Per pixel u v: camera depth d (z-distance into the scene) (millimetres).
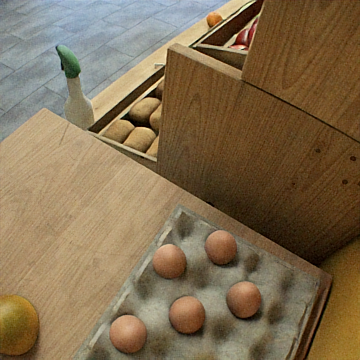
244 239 405
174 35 2283
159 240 389
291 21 264
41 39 2090
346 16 231
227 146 438
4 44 2025
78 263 380
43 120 511
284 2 254
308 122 335
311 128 338
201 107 412
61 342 320
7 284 348
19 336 290
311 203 423
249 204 506
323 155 354
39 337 319
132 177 466
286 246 532
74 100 733
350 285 358
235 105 378
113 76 1902
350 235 421
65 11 2377
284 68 305
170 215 412
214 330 336
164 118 470
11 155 461
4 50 1979
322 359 309
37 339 317
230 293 343
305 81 302
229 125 407
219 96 381
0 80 1783
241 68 370
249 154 425
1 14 2309
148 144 740
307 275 384
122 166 475
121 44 2130
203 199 573
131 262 390
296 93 318
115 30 2241
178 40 1196
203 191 554
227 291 361
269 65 312
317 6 240
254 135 395
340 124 312
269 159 410
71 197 433
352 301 328
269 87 332
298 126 347
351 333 286
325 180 379
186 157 510
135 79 1016
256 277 395
